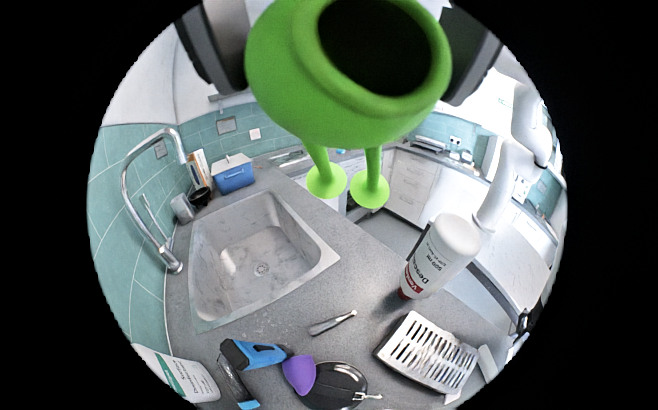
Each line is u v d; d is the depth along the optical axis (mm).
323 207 460
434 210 1212
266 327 176
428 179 1159
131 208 100
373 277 258
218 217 461
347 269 279
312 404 53
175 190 454
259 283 415
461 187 894
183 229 370
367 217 1739
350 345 153
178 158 166
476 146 905
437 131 1246
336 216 421
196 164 491
